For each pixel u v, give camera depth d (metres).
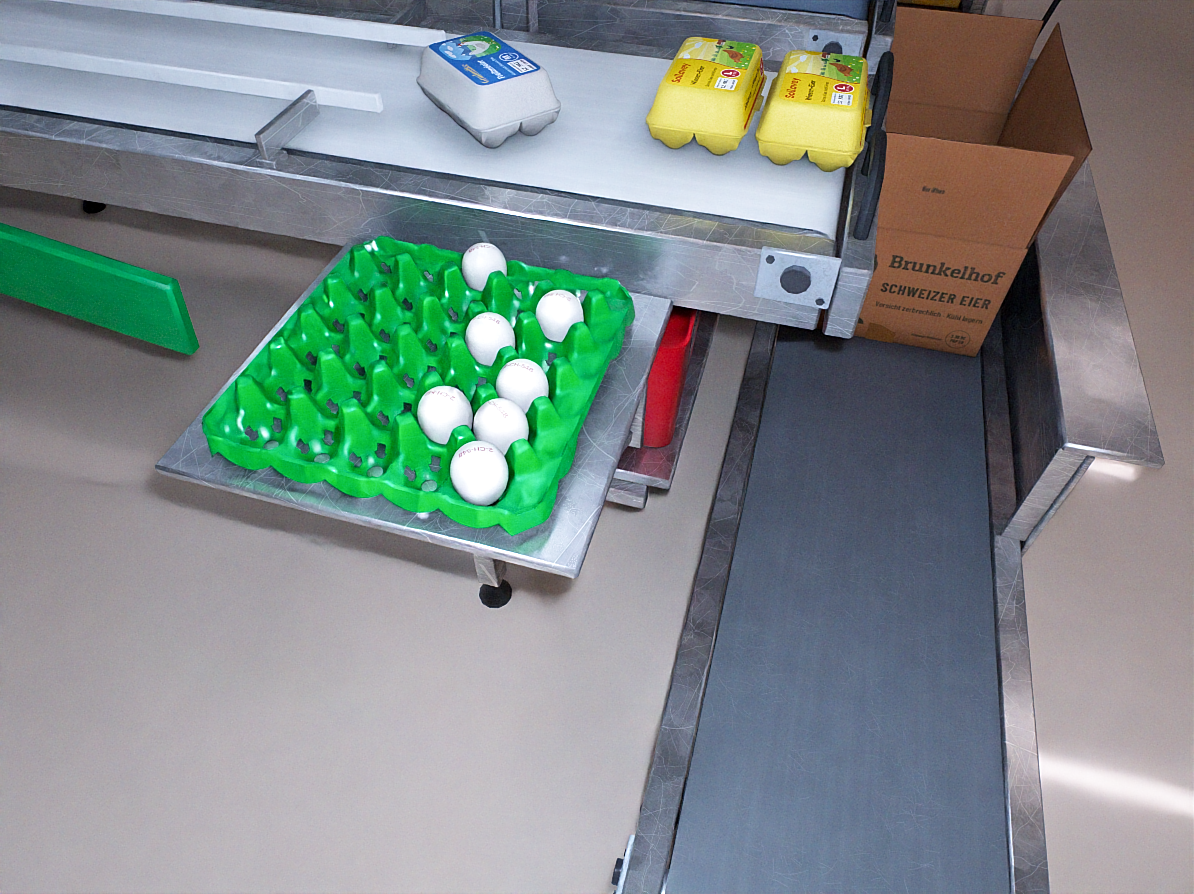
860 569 1.093
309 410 0.625
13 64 0.973
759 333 1.431
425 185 0.788
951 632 1.028
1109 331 1.114
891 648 1.013
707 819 0.876
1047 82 1.336
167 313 0.987
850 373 1.356
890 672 0.991
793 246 0.716
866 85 0.802
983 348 1.402
